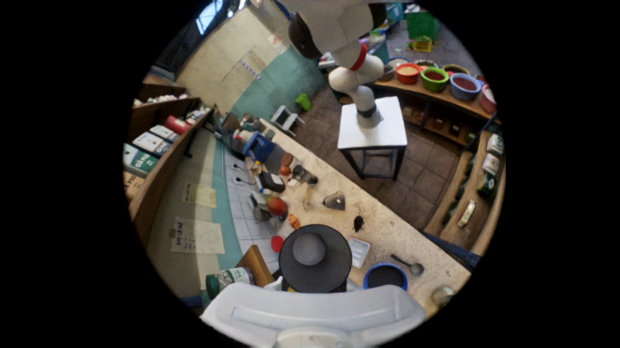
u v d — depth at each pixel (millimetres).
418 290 229
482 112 387
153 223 198
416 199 959
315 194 650
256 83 1753
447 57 1055
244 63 1376
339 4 52
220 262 311
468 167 606
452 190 687
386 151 1318
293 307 67
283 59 1768
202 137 1007
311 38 160
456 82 489
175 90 787
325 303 74
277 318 53
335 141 1793
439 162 922
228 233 460
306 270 215
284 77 1991
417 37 1310
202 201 481
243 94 1720
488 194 298
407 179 1079
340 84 445
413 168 1076
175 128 440
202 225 380
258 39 1313
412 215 927
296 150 873
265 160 1010
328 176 649
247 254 250
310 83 2390
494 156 318
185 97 749
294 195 726
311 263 265
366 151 1464
